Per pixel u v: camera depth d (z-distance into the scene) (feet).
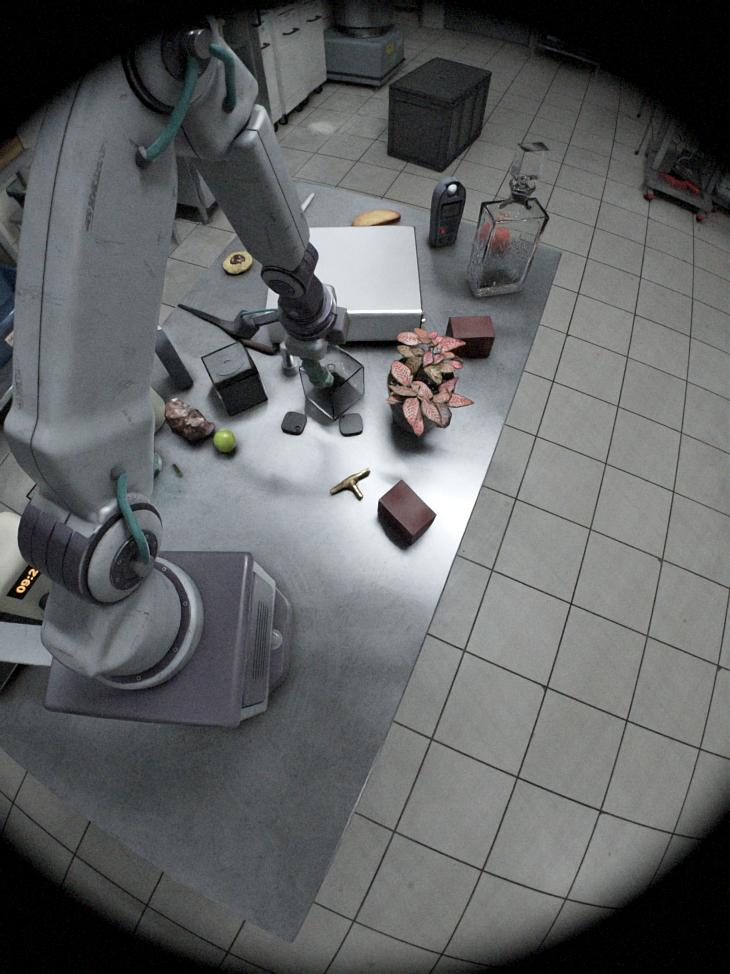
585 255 7.035
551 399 5.899
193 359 2.630
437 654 4.681
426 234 3.013
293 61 7.926
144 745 1.813
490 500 5.353
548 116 9.050
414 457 2.323
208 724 1.222
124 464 0.874
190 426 2.268
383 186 7.880
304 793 1.732
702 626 4.652
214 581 1.381
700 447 5.552
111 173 0.586
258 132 0.817
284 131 8.871
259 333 2.691
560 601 4.850
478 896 3.738
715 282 6.810
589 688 4.473
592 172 8.075
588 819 3.963
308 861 1.626
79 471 0.763
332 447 2.362
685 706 4.328
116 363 0.762
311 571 2.101
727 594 4.776
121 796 1.727
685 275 6.861
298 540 2.163
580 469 5.477
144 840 1.656
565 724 4.346
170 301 6.855
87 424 0.749
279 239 1.115
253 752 1.799
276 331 2.514
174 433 2.351
